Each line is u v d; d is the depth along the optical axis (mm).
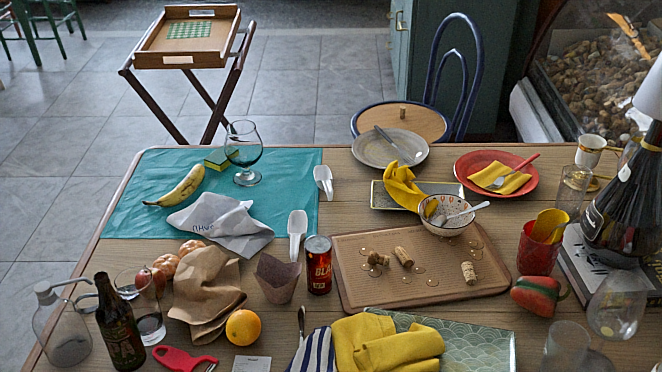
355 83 3596
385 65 3797
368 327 1054
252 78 3683
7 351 1998
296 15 4582
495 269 1192
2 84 3603
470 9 2536
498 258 1219
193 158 1573
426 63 2693
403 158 1538
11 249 2421
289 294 1128
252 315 1044
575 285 1149
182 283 1137
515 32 2863
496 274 1181
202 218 1311
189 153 1593
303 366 1010
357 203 1398
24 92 3589
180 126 3214
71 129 3212
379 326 1059
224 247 1281
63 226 2534
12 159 2977
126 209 1398
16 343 2025
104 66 3877
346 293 1148
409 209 1334
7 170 2897
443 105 2824
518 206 1375
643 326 1081
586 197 1398
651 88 972
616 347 1044
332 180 1424
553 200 1393
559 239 1123
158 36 2159
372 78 3647
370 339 1030
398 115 2334
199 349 1059
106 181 2802
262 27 4389
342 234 1291
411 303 1123
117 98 3500
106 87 3623
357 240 1274
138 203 1416
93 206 2644
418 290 1150
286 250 1269
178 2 4888
